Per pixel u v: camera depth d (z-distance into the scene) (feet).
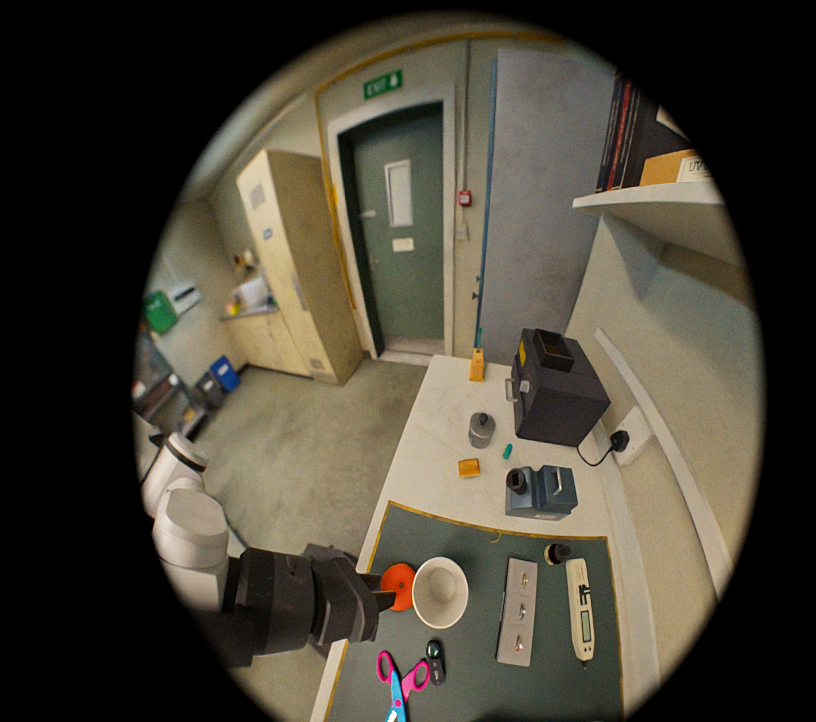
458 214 3.641
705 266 0.414
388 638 0.652
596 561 0.841
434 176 3.505
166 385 2.582
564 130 0.976
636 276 0.884
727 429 0.342
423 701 0.458
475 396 1.859
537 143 1.144
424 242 4.677
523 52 0.589
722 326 0.367
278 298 4.019
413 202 3.998
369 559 0.923
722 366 0.380
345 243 4.418
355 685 0.466
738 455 0.273
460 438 1.535
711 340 0.437
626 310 1.154
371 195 3.949
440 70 1.650
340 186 3.370
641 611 0.523
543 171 1.305
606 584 0.735
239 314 4.730
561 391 1.102
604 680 0.396
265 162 1.747
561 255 1.802
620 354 1.199
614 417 1.273
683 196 0.213
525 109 0.957
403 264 5.203
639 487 0.875
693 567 0.357
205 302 4.328
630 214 0.581
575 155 1.093
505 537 1.027
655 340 0.853
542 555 0.930
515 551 0.965
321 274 4.273
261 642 0.194
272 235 2.812
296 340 4.998
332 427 4.955
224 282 5.055
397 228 4.514
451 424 1.630
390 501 1.179
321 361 5.346
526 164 1.311
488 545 1.001
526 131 1.097
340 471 4.081
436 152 3.115
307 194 2.989
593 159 1.047
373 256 5.158
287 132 2.263
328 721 0.311
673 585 0.425
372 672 0.526
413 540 1.021
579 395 1.080
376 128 2.718
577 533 0.984
